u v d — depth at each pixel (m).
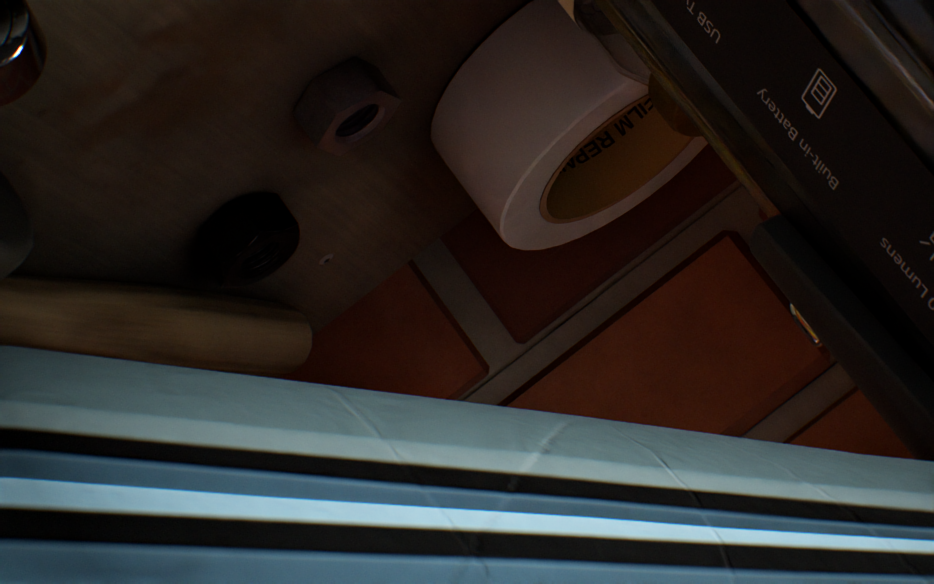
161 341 0.766
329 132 0.754
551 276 0.942
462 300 0.950
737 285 0.921
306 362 0.954
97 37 0.653
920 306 0.264
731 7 0.273
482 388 0.936
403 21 0.762
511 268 0.947
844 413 0.898
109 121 0.695
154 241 0.778
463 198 0.915
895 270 0.265
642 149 0.882
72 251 0.747
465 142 0.820
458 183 0.900
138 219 0.758
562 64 0.797
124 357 0.754
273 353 0.846
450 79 0.820
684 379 0.914
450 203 0.911
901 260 0.264
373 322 0.953
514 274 0.945
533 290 0.942
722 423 0.906
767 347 0.911
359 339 0.952
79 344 0.724
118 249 0.766
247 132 0.756
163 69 0.690
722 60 0.278
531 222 0.840
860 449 0.893
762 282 0.919
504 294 0.944
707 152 0.943
